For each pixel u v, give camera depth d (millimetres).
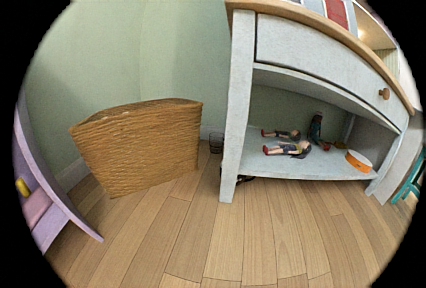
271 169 287
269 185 399
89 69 243
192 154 398
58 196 66
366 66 82
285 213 285
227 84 567
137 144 265
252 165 301
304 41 116
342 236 158
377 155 254
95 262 82
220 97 607
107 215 212
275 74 185
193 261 171
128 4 210
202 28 424
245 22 121
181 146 356
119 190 275
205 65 532
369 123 316
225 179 282
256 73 214
